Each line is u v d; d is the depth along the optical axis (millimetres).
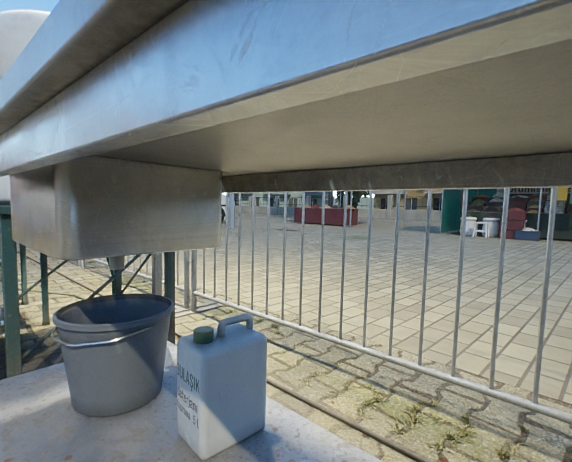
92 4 160
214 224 852
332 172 736
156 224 737
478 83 230
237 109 135
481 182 544
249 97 120
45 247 667
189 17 141
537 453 1015
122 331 800
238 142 463
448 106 282
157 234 740
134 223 701
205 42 135
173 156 613
